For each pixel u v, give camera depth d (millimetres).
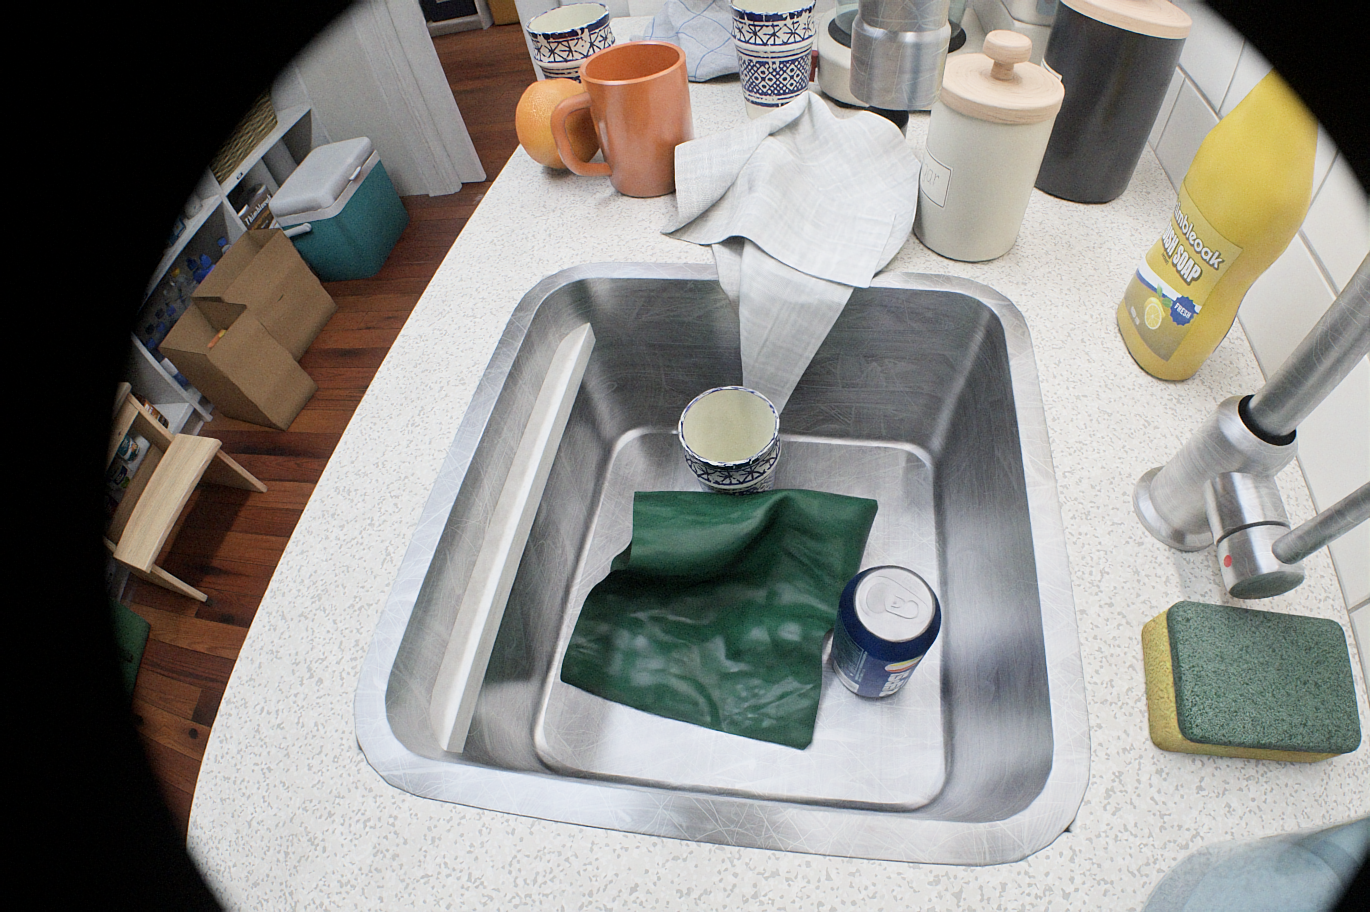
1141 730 260
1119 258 423
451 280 431
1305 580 292
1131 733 260
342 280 1875
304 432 1548
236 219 1557
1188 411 350
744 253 409
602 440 533
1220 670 241
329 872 237
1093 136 406
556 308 428
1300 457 327
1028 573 311
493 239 454
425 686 311
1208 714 232
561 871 240
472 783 257
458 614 339
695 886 237
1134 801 246
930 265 419
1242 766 249
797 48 463
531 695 426
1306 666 239
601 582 425
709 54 563
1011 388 363
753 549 445
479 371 382
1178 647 247
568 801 253
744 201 421
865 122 460
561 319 436
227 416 1588
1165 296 328
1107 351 375
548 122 441
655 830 247
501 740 377
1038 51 463
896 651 337
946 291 406
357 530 325
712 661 447
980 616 380
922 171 395
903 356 460
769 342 433
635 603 454
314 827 247
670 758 417
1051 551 305
